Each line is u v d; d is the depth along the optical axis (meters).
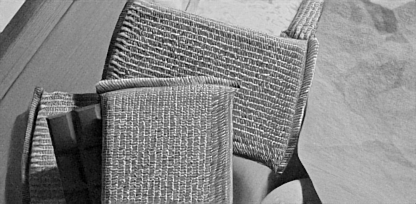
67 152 0.504
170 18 0.511
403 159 0.524
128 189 0.483
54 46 0.569
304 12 0.554
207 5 0.577
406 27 0.547
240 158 0.533
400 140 0.529
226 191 0.483
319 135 0.504
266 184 0.526
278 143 0.499
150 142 0.485
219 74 0.505
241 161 0.532
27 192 0.518
